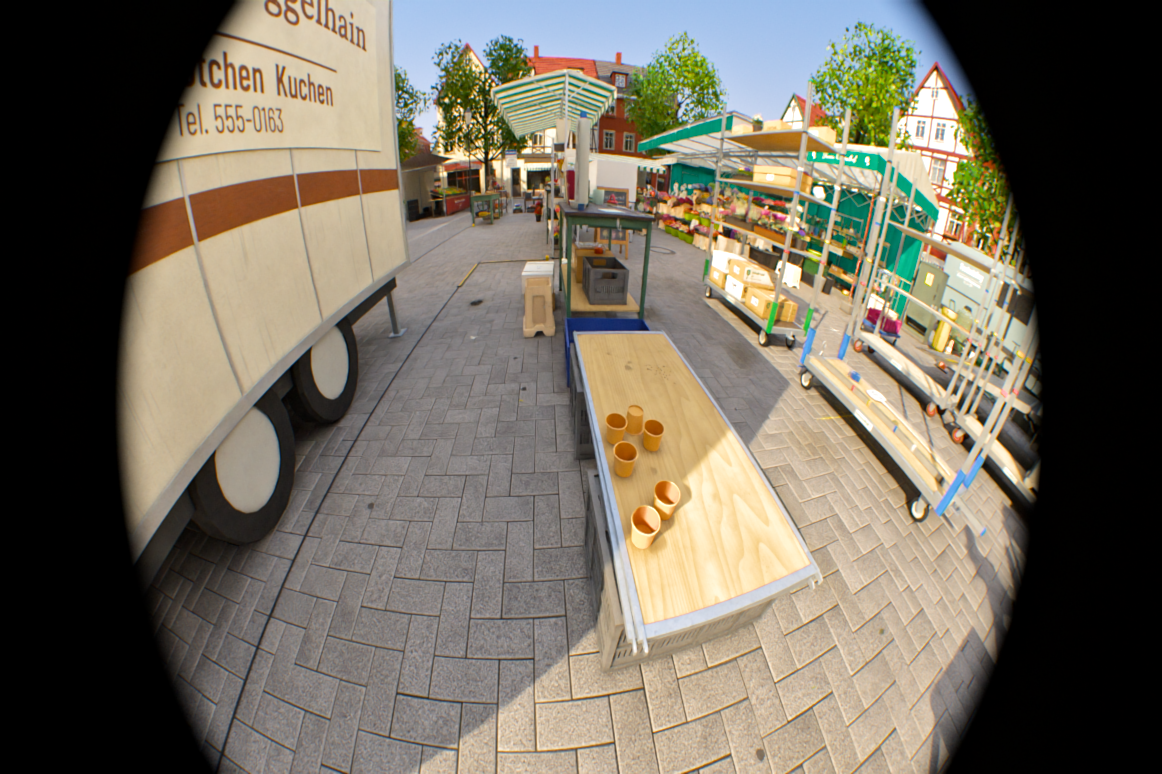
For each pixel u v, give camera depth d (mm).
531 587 921
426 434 1445
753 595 557
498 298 3041
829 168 5502
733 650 751
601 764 557
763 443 1477
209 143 406
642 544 653
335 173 1186
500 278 3643
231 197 563
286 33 575
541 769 543
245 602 633
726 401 1768
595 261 2489
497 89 3238
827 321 3451
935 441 1471
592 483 858
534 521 1120
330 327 1296
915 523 970
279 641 601
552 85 3682
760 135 2064
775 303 2151
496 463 1328
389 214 1881
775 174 1949
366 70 1236
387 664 669
